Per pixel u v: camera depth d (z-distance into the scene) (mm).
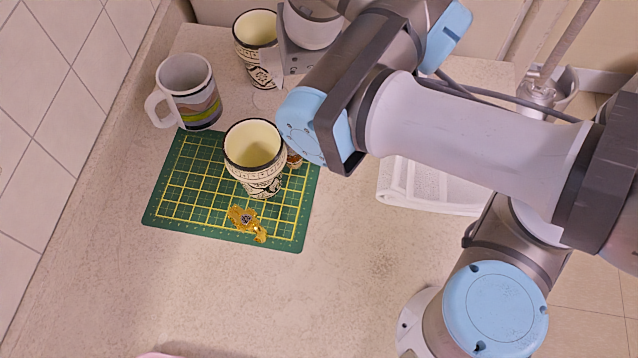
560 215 246
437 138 279
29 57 506
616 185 217
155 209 667
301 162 686
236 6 828
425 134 283
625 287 1511
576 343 1432
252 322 594
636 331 1446
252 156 662
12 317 539
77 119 606
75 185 623
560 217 247
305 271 625
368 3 358
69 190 611
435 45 355
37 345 567
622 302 1489
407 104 291
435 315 446
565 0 701
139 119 738
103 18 630
